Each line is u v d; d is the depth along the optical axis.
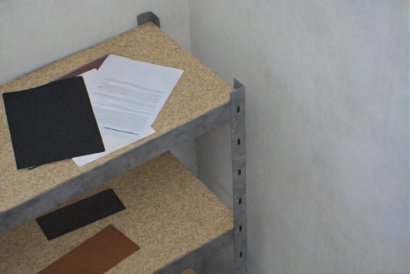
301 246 2.005
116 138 1.665
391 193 1.655
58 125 1.697
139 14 1.914
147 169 2.079
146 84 1.774
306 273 2.036
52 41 1.821
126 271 1.868
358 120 1.647
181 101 1.736
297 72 1.742
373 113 1.603
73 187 1.611
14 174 1.611
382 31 1.493
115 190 2.035
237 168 1.844
